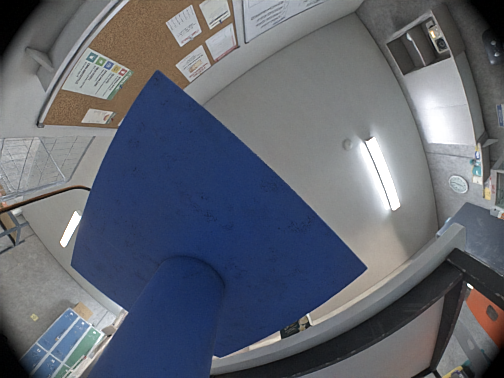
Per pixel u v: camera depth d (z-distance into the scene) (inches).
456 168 56.98
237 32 33.47
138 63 23.56
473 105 32.13
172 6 17.04
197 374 3.86
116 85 24.01
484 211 45.97
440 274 8.82
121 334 3.93
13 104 9.99
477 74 26.97
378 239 89.96
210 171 7.28
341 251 8.79
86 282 99.42
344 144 71.68
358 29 54.86
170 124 6.59
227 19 27.15
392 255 95.03
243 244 8.43
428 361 22.30
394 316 9.30
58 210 79.12
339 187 79.13
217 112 67.67
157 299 5.58
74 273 96.86
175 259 8.29
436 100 42.66
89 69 16.60
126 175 7.18
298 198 7.75
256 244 8.44
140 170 7.14
